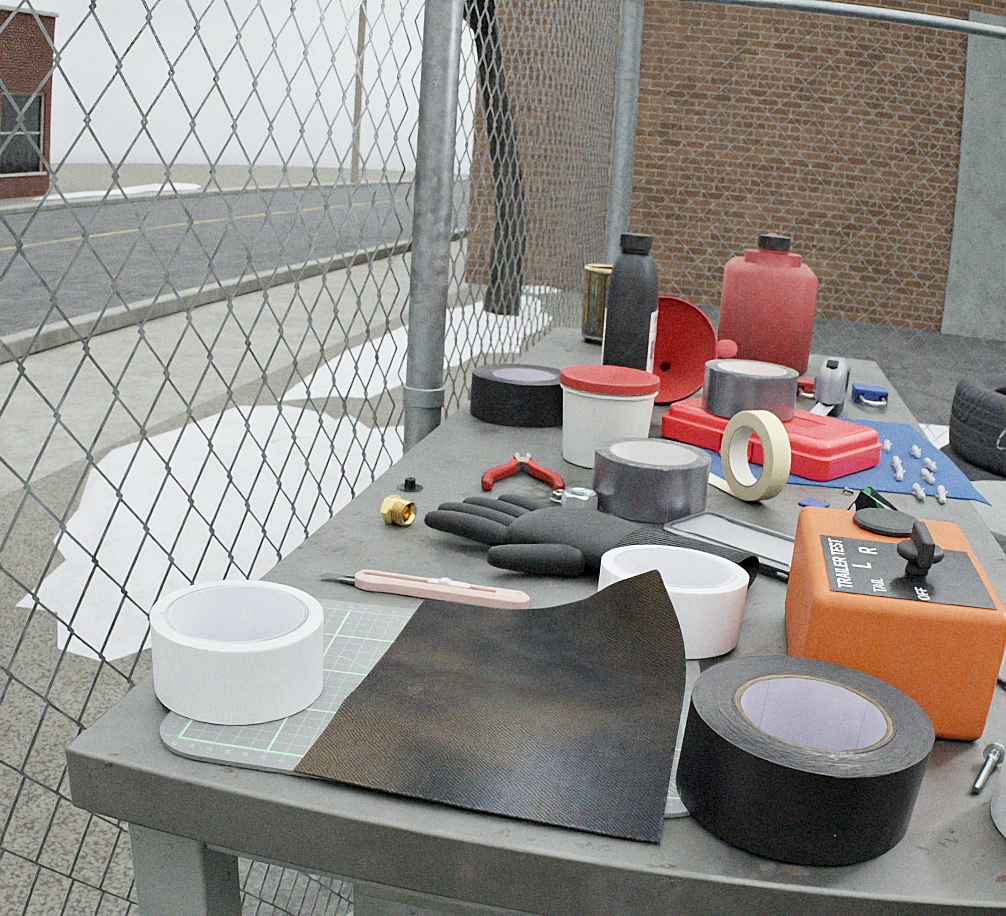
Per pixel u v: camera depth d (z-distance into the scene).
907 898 0.458
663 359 1.525
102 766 0.543
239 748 0.558
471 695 0.630
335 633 0.703
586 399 1.104
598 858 0.489
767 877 0.476
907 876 0.473
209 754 0.549
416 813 0.518
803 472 1.127
